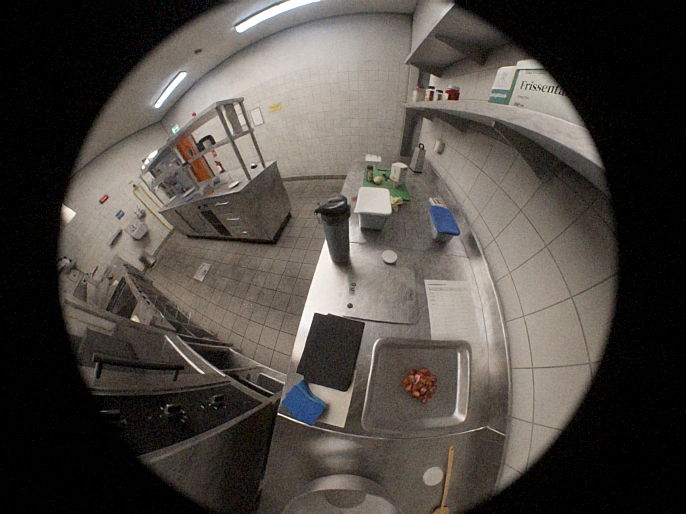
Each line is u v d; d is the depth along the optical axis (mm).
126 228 1326
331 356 352
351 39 671
